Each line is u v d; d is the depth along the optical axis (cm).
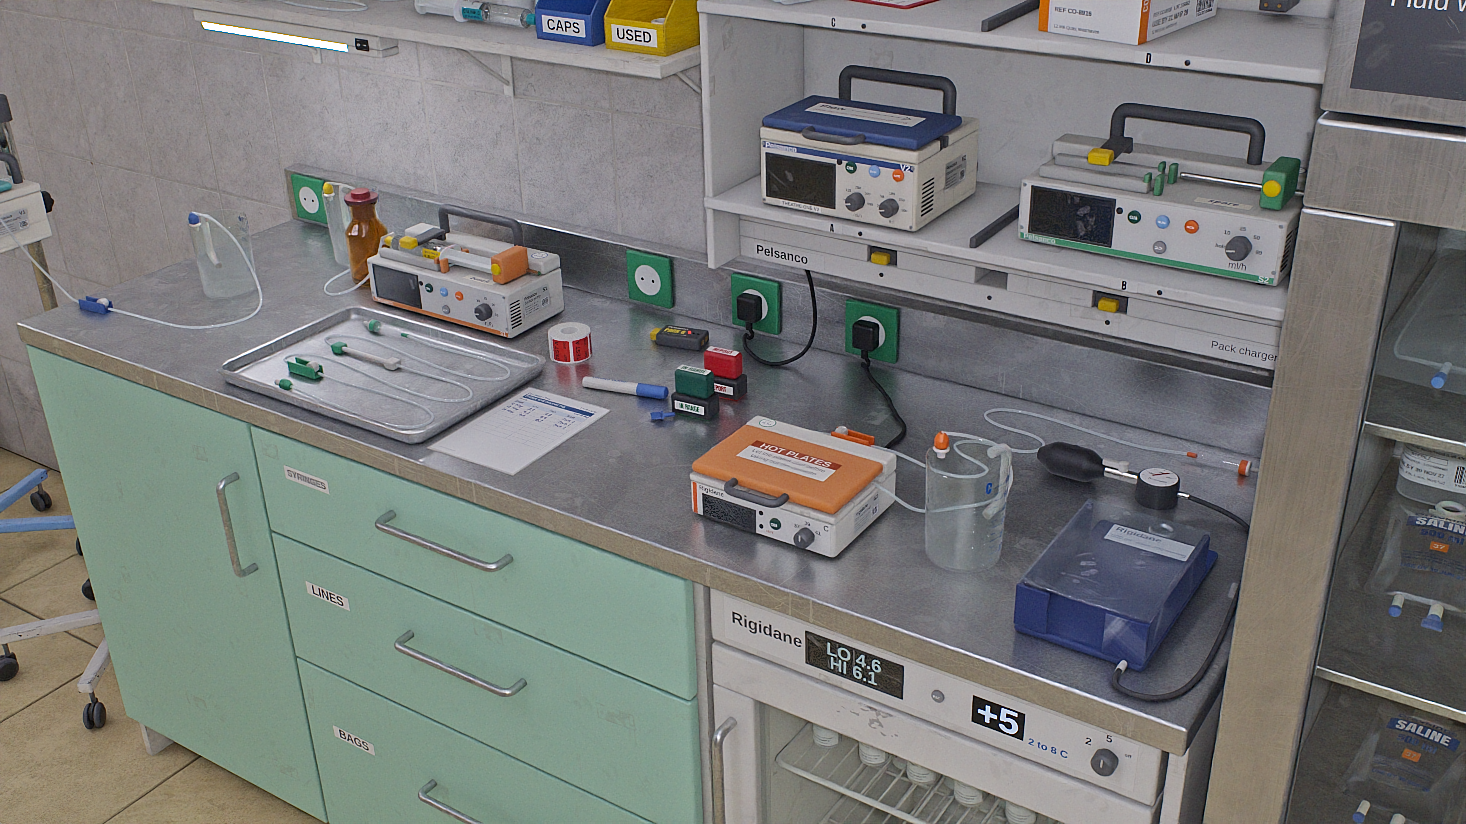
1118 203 161.2
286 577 218.1
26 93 313.1
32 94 311.9
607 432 194.1
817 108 181.1
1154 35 152.2
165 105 287.5
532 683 193.9
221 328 228.3
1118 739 145.6
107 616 256.6
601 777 193.6
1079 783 150.9
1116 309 167.6
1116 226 162.4
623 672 182.2
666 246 228.2
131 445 228.2
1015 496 176.7
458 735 209.0
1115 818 149.6
